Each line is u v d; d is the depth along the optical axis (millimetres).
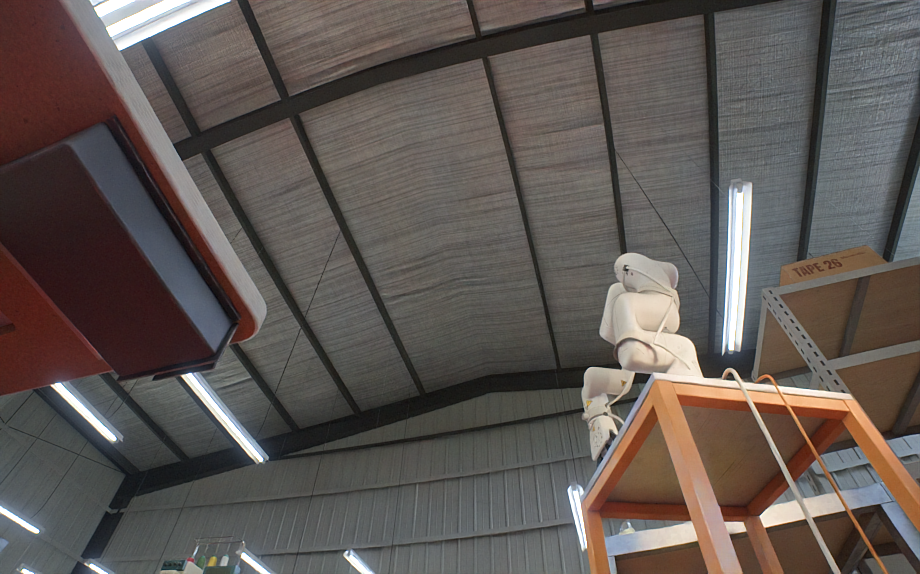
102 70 458
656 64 5229
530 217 6770
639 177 6142
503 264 7315
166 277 541
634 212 6463
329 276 7291
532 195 6550
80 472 8156
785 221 6138
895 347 1263
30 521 4964
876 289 1573
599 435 1375
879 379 1345
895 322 1664
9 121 487
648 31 5026
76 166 447
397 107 6074
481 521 6690
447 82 5752
